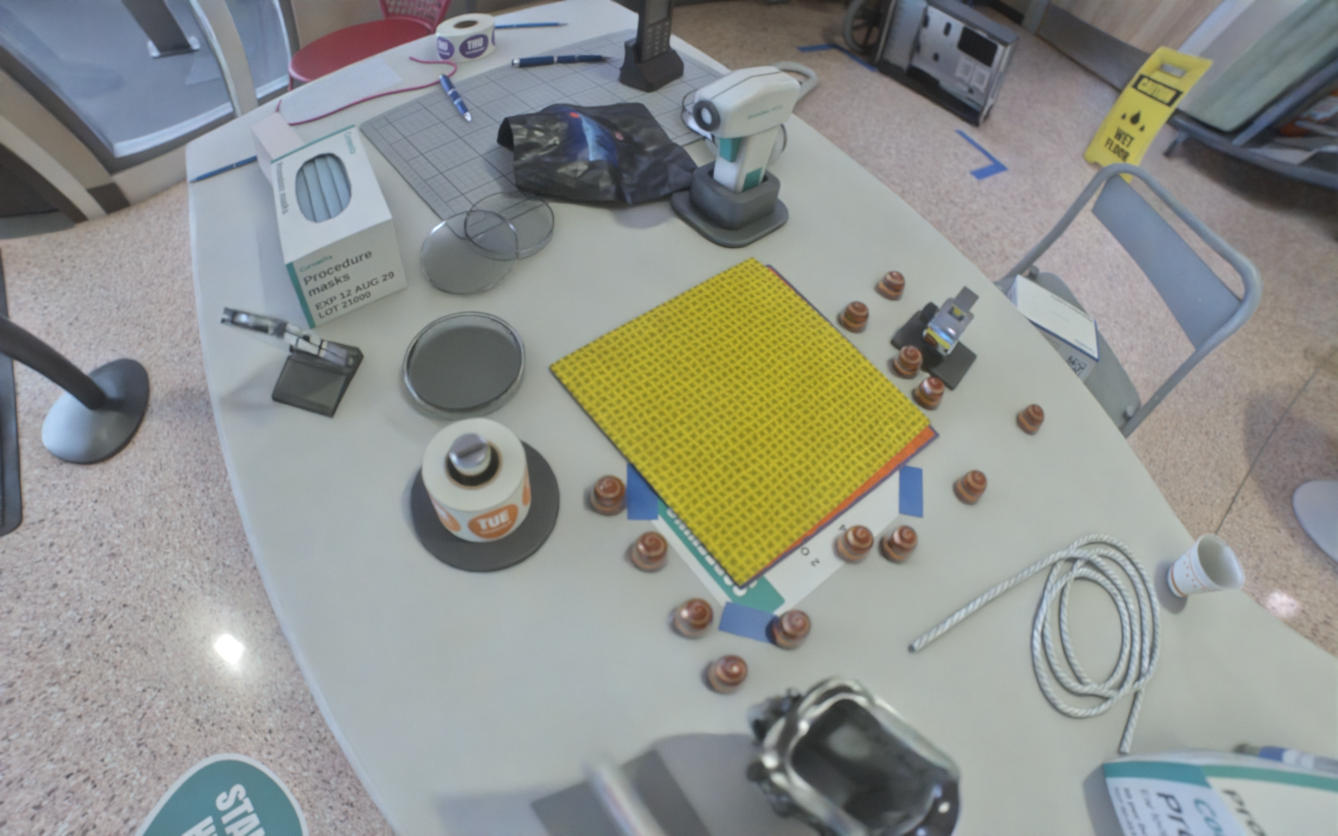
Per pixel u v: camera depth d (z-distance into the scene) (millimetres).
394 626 420
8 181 1542
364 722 379
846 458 521
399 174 667
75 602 1001
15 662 938
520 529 463
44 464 1155
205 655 1003
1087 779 380
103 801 839
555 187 638
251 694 986
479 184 659
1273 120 2667
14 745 876
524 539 459
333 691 386
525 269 602
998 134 2348
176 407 1294
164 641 994
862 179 735
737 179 612
